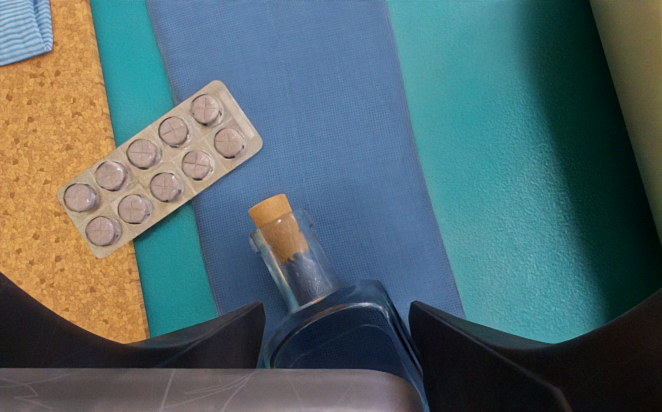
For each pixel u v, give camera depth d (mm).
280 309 169
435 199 170
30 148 173
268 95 172
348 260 169
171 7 175
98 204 170
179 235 174
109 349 53
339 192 170
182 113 170
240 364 113
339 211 170
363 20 171
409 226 168
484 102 170
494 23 171
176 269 173
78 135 172
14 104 174
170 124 166
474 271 168
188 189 169
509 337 82
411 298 167
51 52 174
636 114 132
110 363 53
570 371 51
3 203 173
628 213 166
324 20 172
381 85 170
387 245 168
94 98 172
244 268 170
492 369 73
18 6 167
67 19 174
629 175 167
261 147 169
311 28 172
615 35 132
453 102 171
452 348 96
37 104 173
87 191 166
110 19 178
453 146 170
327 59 172
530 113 169
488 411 76
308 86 172
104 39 177
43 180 172
